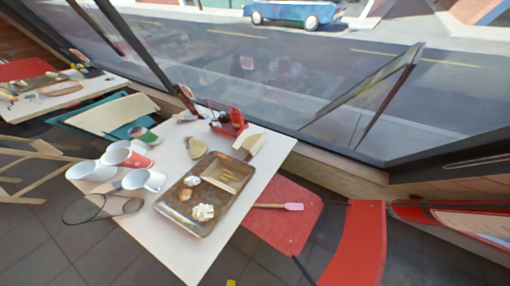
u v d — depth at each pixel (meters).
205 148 0.558
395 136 1.528
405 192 0.627
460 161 0.433
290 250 0.560
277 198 0.696
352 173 0.670
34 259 0.848
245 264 0.832
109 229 0.951
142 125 1.055
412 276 0.798
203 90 2.189
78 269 0.818
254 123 0.891
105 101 0.739
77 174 0.458
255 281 0.785
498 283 0.779
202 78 2.466
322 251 0.872
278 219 0.634
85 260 0.845
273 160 0.548
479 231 0.391
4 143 1.464
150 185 0.431
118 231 0.943
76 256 0.857
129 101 0.773
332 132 1.570
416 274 0.803
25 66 1.143
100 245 0.893
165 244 0.372
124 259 0.848
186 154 0.568
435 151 0.478
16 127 1.628
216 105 1.005
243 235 0.928
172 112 1.365
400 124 1.658
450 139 1.498
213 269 0.818
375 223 0.372
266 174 0.508
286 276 0.798
